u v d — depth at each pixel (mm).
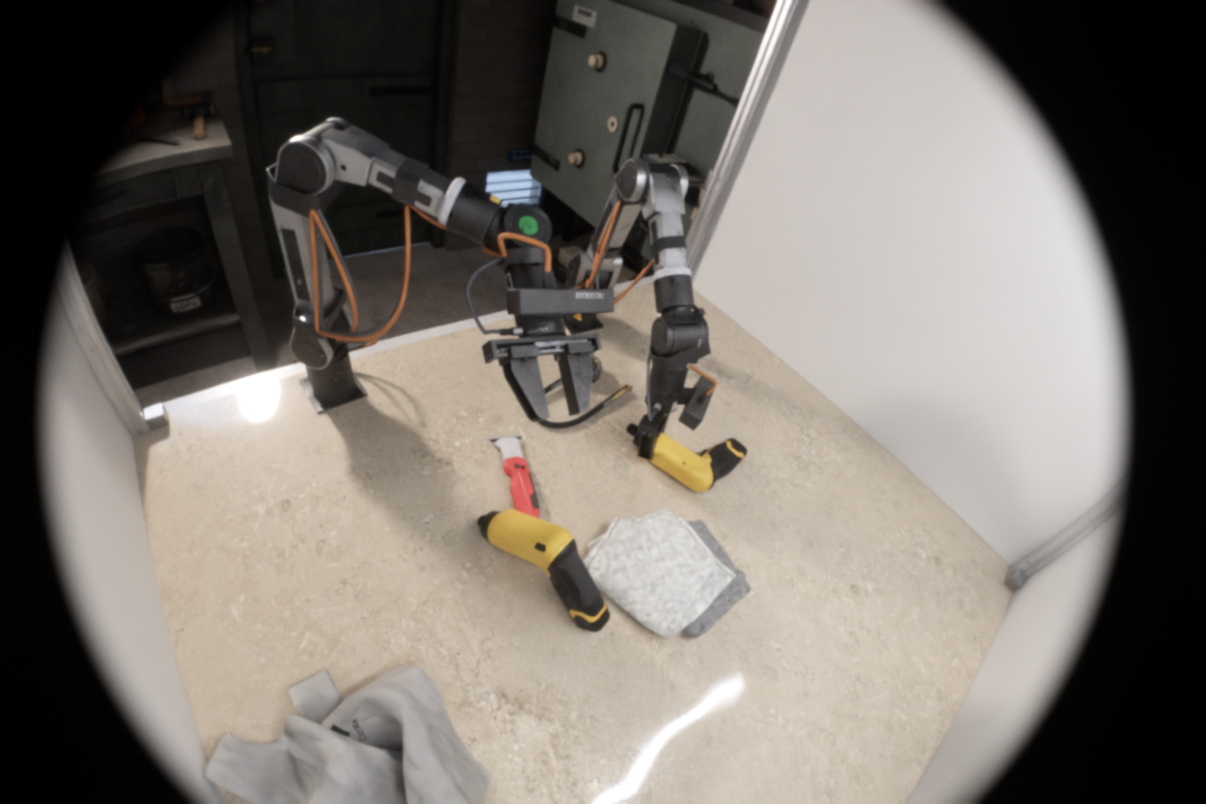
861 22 766
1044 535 805
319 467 704
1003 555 882
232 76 1496
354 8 1667
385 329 591
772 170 1024
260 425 727
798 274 1063
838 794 545
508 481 763
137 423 651
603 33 1514
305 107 1815
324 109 1883
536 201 2940
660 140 1600
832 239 975
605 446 857
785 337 1143
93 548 387
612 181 1730
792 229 1037
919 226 832
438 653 572
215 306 1699
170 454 655
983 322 798
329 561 615
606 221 858
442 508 706
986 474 871
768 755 567
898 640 715
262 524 624
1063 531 765
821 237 992
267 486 663
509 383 544
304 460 705
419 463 749
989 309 783
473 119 2215
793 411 1046
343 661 539
